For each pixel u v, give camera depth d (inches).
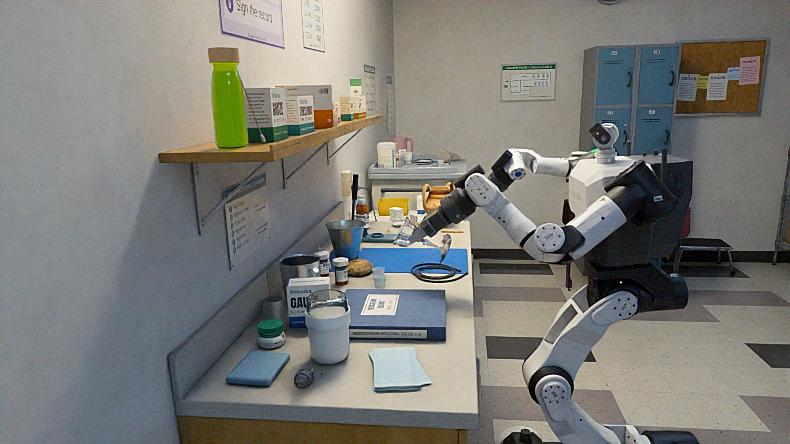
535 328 140.55
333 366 49.60
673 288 66.81
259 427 44.62
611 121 165.88
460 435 42.74
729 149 180.77
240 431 44.93
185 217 46.88
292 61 75.94
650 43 175.96
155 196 42.29
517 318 146.96
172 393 44.91
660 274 65.78
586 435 71.88
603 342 131.91
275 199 69.32
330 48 97.53
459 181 63.94
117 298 37.70
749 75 174.21
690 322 141.80
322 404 43.57
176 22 45.26
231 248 55.56
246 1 59.66
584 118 177.27
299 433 44.31
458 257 80.81
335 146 101.68
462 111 187.86
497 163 83.89
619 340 132.74
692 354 124.95
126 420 38.77
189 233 47.57
